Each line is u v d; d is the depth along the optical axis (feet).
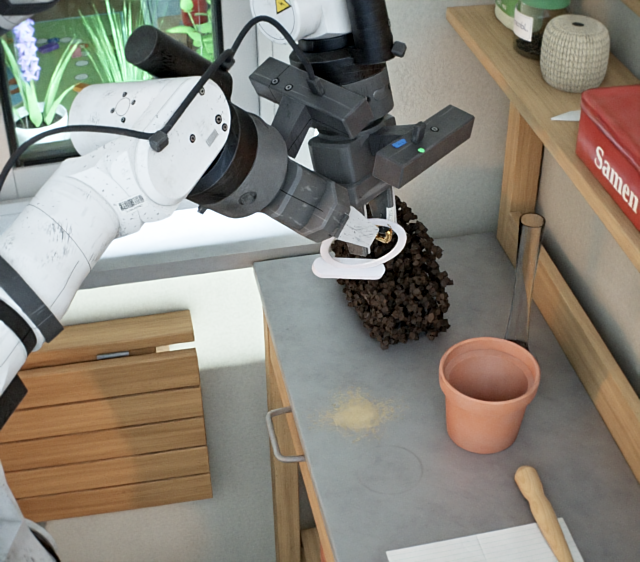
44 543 4.685
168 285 5.498
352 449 4.262
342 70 3.133
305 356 4.712
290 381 4.584
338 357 4.705
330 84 3.006
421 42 4.953
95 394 5.471
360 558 3.823
